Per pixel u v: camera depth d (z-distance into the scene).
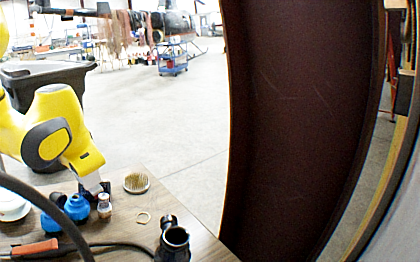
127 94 4.655
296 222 0.349
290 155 0.412
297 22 0.378
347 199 0.218
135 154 2.292
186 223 0.381
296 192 0.374
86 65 2.148
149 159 2.141
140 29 7.760
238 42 0.549
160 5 8.497
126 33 6.685
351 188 0.208
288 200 0.395
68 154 0.445
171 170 1.873
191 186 1.581
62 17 6.283
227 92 3.658
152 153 2.245
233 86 0.545
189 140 2.342
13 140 0.379
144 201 0.486
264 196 0.485
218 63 6.422
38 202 0.142
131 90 4.921
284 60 0.432
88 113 3.836
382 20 0.166
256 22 0.507
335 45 0.284
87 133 0.467
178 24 8.060
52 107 0.411
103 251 0.356
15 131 0.387
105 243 0.361
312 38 0.343
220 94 3.635
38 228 0.440
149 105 3.774
